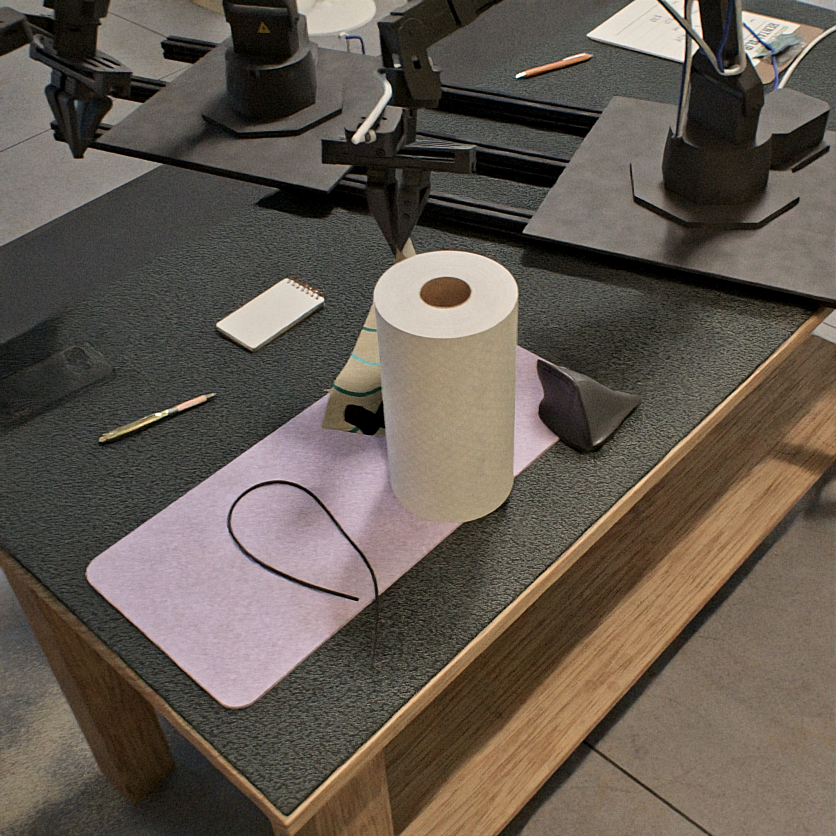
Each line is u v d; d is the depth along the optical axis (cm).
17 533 107.1
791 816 165.6
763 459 184.1
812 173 141.3
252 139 154.3
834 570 198.8
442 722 150.6
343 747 88.6
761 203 135.2
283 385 121.3
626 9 188.0
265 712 91.3
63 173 314.0
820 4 373.9
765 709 178.9
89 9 109.8
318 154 150.5
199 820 169.3
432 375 92.2
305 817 86.6
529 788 143.0
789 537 204.9
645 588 165.6
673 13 117.6
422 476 101.4
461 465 99.6
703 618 192.5
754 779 170.1
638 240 132.2
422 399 94.5
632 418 115.0
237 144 153.5
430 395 93.8
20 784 175.0
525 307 129.6
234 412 118.4
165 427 117.2
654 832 164.7
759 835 163.6
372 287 133.8
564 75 172.1
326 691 92.5
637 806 167.8
